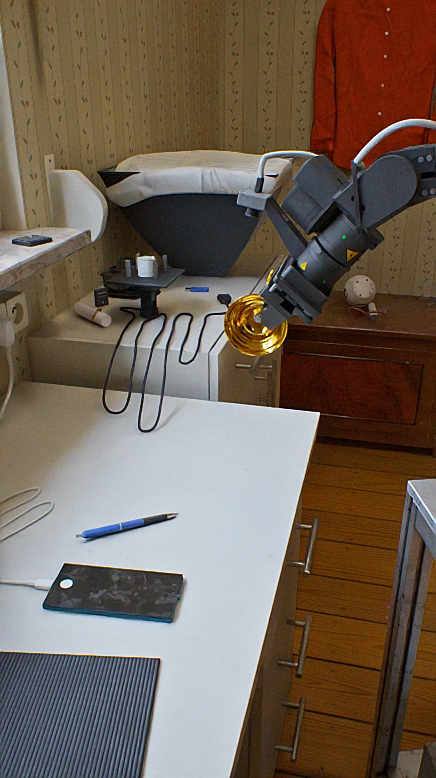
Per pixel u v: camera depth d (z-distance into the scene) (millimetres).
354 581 1847
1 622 721
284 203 768
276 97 2484
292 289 768
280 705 1242
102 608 729
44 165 1315
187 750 581
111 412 1160
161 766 568
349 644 1635
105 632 708
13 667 661
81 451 1056
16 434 1108
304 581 1844
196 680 650
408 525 972
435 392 2323
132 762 567
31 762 567
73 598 743
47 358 1318
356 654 1607
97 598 743
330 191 735
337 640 1648
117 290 1529
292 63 2421
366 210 710
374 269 2668
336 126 2428
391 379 2337
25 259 1065
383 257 2639
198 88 2269
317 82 2373
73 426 1133
